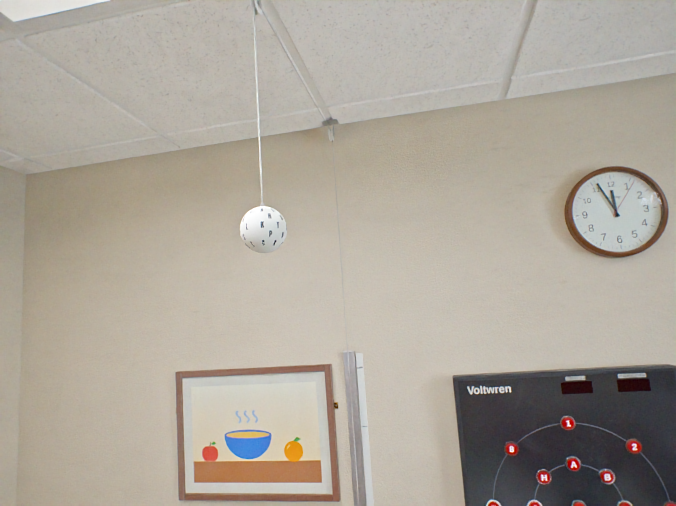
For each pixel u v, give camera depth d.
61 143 1.701
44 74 1.259
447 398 1.536
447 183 1.626
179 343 1.756
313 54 1.259
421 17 1.134
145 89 1.373
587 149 1.545
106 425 1.775
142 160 1.892
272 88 1.424
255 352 1.690
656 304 1.444
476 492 1.426
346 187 1.700
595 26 1.221
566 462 1.384
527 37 1.248
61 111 1.466
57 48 1.152
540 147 1.577
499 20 1.167
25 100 1.385
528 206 1.561
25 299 1.923
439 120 1.661
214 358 1.720
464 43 1.256
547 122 1.583
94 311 1.849
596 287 1.486
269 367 1.651
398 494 1.528
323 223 1.700
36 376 1.865
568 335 1.485
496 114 1.622
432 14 1.126
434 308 1.581
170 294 1.789
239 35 1.154
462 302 1.565
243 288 1.731
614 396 1.382
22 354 1.892
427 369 1.561
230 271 1.750
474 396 1.463
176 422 1.718
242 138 1.781
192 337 1.748
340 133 1.731
